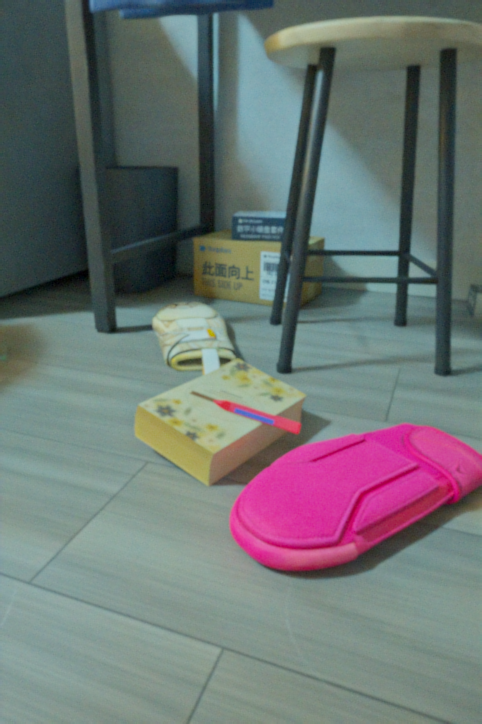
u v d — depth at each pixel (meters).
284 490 0.483
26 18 1.071
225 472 0.570
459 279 1.222
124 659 0.366
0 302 1.180
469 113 1.118
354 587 0.427
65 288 1.299
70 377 0.805
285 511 0.456
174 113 1.334
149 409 0.581
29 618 0.396
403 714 0.332
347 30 0.647
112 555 0.458
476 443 0.637
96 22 1.269
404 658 0.368
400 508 0.475
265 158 1.294
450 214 0.757
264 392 0.652
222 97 1.280
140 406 0.585
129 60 1.328
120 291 1.264
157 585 0.427
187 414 0.585
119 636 0.383
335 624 0.394
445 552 0.465
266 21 1.192
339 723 0.326
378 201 1.238
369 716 0.331
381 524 0.463
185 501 0.528
